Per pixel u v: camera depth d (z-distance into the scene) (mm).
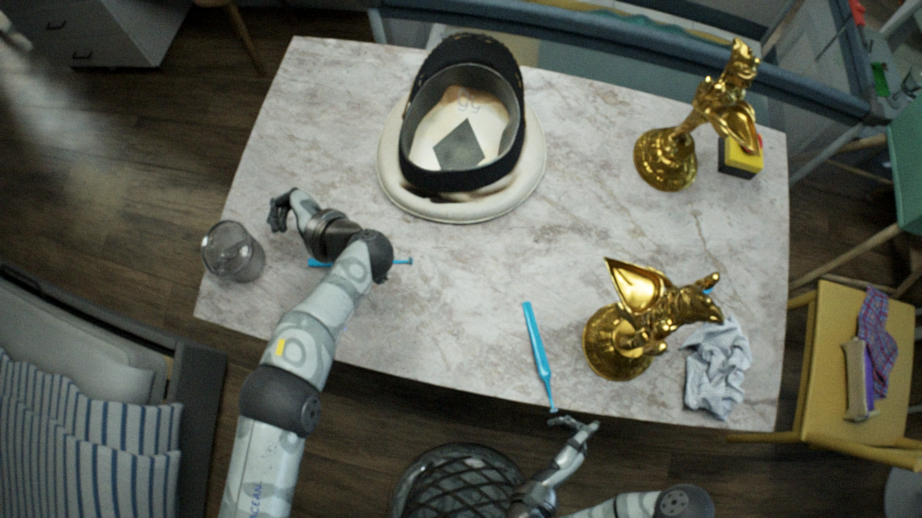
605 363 705
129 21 1384
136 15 1412
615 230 797
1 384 854
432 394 1444
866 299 1084
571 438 685
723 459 1400
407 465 1379
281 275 757
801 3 1987
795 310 1547
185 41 1799
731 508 1350
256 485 337
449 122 838
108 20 1310
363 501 1339
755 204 820
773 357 742
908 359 1052
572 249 785
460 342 739
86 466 782
